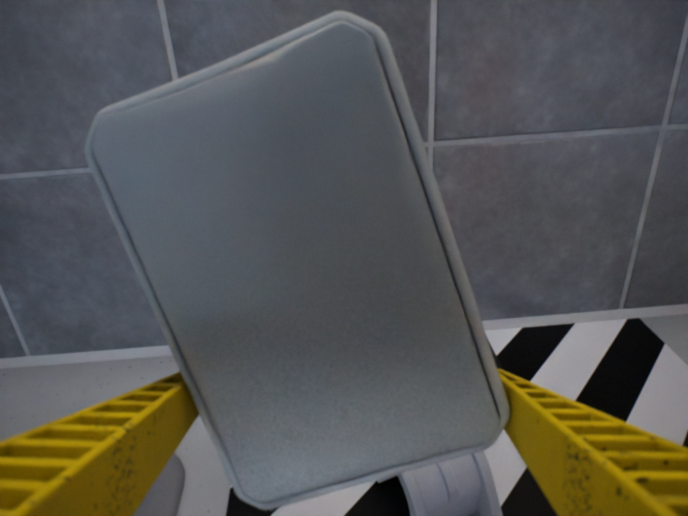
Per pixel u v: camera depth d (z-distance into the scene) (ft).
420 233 0.429
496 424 0.462
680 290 1.237
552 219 1.131
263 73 0.412
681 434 0.920
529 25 0.941
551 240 1.156
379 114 0.412
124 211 0.445
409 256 0.433
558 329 1.224
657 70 0.990
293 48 0.407
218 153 0.426
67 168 1.025
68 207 1.062
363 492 0.857
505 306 1.233
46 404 1.102
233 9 0.904
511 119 1.022
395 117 0.413
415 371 0.454
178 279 0.453
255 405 0.473
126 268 1.135
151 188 0.437
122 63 0.937
